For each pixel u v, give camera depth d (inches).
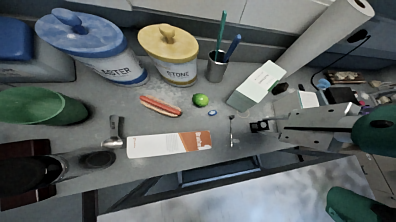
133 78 10.00
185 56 8.12
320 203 13.34
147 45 7.60
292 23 10.82
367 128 3.95
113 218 8.53
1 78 8.26
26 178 4.84
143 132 10.35
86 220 29.74
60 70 8.88
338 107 5.66
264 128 11.57
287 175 13.22
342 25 8.76
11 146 7.32
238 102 11.70
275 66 11.87
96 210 32.61
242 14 9.34
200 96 10.45
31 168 4.96
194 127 11.68
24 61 7.23
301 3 9.16
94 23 7.14
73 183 8.29
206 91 13.17
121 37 7.27
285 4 9.06
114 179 8.94
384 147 3.73
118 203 9.97
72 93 9.77
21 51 6.82
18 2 7.26
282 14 9.82
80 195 29.95
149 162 9.85
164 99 11.66
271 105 15.11
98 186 8.59
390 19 12.11
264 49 14.05
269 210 11.62
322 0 9.22
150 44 7.75
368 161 31.40
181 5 8.13
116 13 8.58
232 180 12.44
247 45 13.01
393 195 28.44
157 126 10.80
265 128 11.61
